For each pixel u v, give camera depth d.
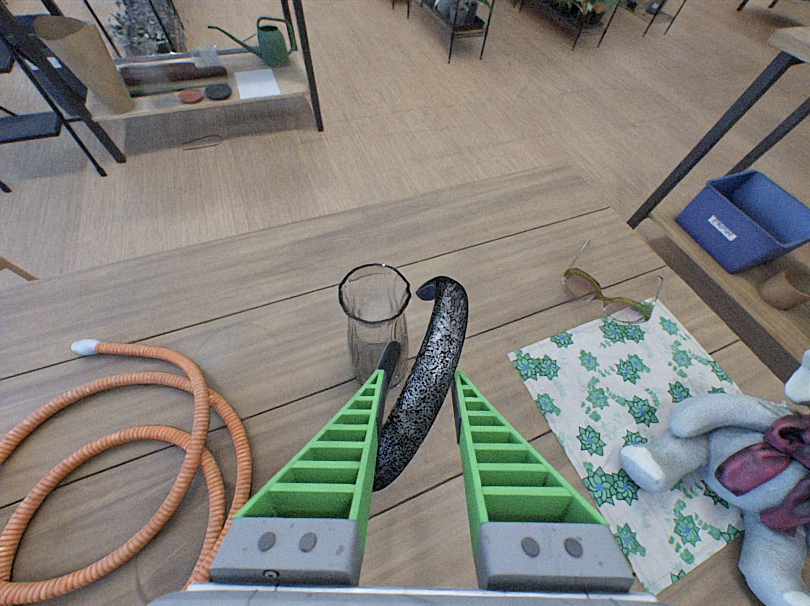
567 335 0.511
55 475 0.357
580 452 0.422
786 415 0.345
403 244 0.585
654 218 1.456
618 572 0.077
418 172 1.867
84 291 0.491
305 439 0.407
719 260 1.322
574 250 0.608
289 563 0.079
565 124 2.249
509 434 0.119
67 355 0.440
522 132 2.159
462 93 2.366
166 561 0.338
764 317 1.208
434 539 0.364
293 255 0.554
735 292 1.260
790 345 1.152
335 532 0.085
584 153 2.085
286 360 0.458
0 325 0.454
